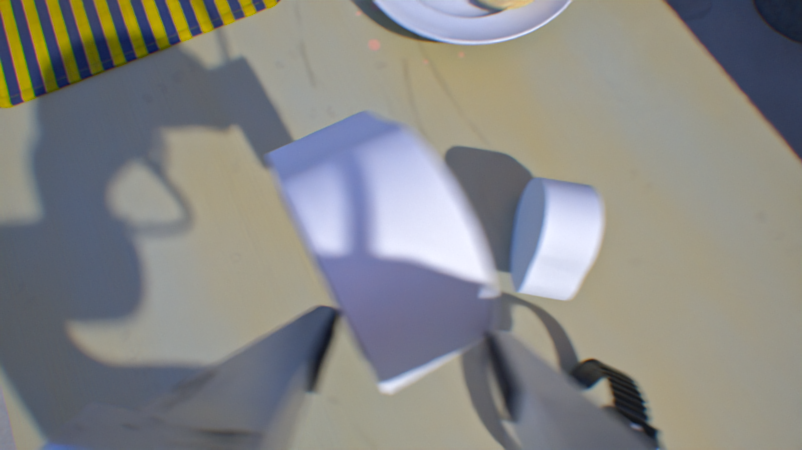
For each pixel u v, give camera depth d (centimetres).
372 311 9.9
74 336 37.8
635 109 41.2
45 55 45.1
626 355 35.6
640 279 37.1
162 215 40.4
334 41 44.6
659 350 35.6
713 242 37.7
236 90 43.5
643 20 43.7
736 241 37.6
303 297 37.9
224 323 37.5
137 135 42.6
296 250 39.0
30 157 42.5
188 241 39.6
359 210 10.0
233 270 38.7
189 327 37.6
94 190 41.3
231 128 42.4
